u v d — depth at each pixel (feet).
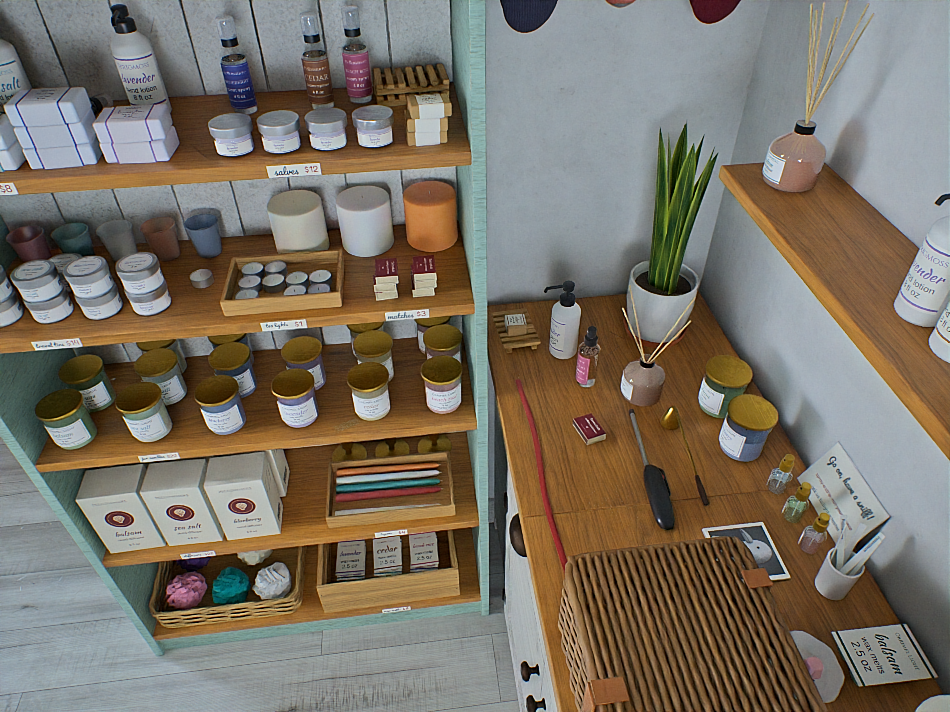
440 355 4.584
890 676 2.988
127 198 4.226
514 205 4.690
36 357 4.456
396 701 5.728
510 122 4.298
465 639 6.119
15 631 6.218
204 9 3.597
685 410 4.309
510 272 5.054
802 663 2.585
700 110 4.401
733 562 2.902
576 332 4.550
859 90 3.300
